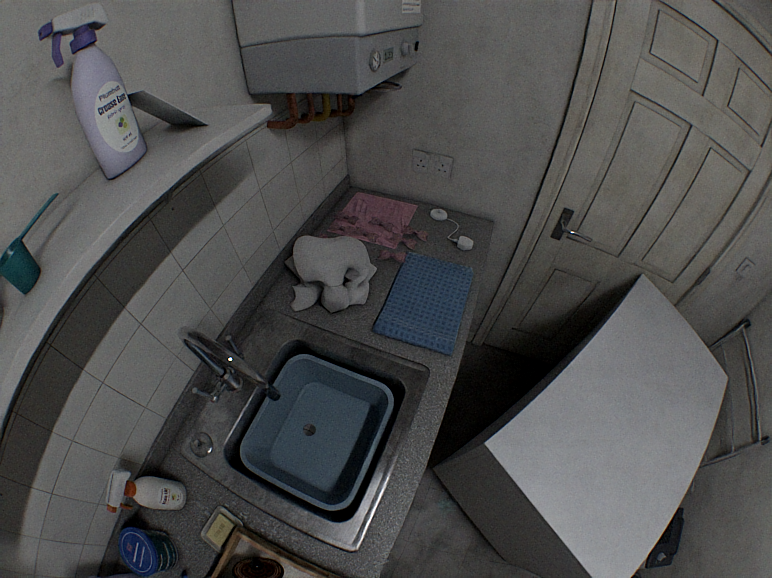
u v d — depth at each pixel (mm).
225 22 392
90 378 380
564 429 618
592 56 502
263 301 891
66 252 194
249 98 572
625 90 532
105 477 404
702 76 337
